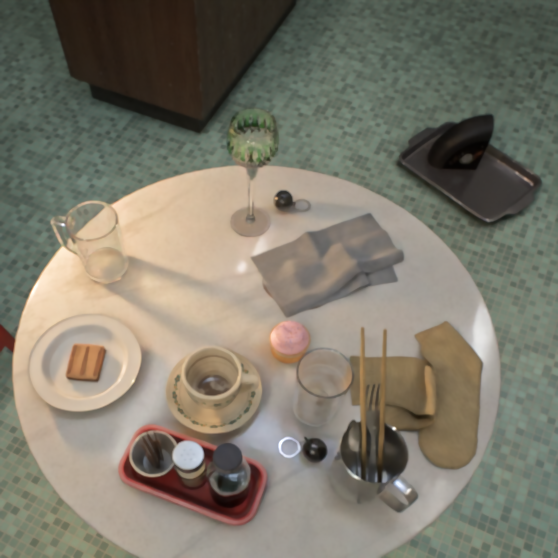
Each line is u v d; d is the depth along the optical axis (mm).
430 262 897
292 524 717
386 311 857
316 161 2042
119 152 2076
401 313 855
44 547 1447
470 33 2359
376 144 2076
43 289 884
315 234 920
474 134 1889
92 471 751
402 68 2265
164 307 866
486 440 763
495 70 2252
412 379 799
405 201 1951
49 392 782
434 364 795
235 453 610
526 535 1444
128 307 867
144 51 1886
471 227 1896
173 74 1913
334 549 702
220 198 964
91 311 865
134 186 1999
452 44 2328
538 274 1806
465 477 741
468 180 1990
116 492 738
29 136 2120
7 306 1779
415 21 2400
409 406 781
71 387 798
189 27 1734
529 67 2257
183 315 859
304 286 872
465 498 1488
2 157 2072
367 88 2214
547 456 1537
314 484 739
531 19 2395
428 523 715
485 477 1513
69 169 2041
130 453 715
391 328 844
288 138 2096
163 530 716
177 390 786
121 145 2092
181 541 709
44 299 876
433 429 768
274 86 2227
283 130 2116
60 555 1438
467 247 1859
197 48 1784
